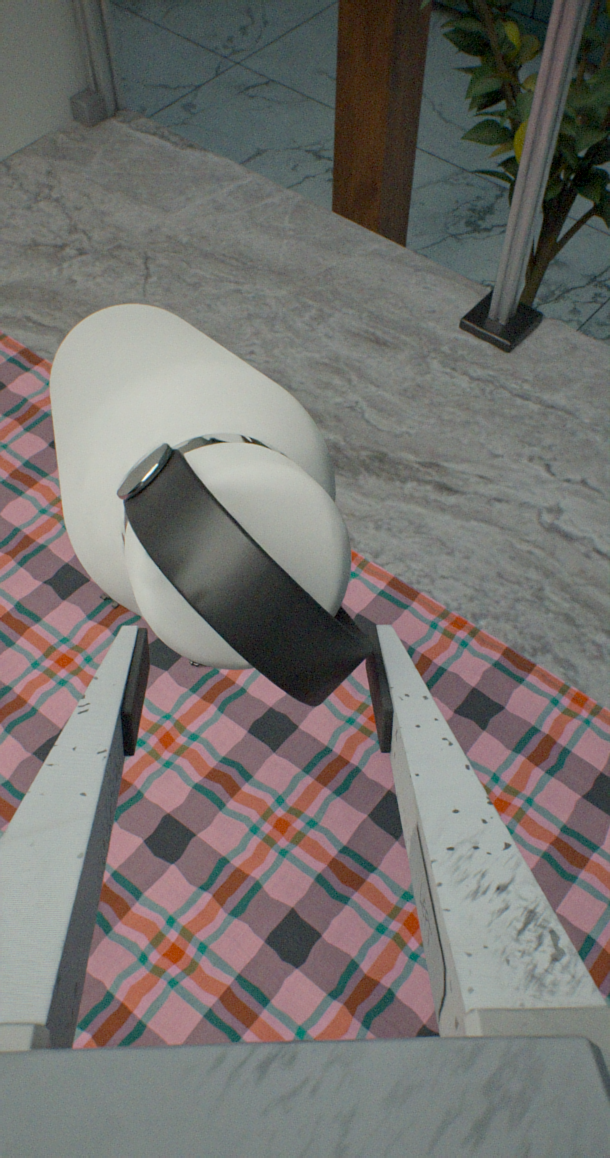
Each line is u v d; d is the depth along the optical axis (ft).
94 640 2.567
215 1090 0.310
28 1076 0.314
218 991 2.087
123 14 8.926
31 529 2.768
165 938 2.147
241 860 2.244
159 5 9.025
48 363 3.141
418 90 4.600
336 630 0.595
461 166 7.754
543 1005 0.420
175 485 0.623
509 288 3.113
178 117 8.067
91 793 0.537
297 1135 0.299
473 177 7.676
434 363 3.175
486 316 3.243
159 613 0.682
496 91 3.961
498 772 2.375
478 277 7.020
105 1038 2.036
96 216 3.567
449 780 0.554
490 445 2.978
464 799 0.539
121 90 3.884
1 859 0.490
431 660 2.547
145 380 0.810
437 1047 0.325
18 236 3.495
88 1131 0.299
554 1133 0.302
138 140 3.831
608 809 2.328
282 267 3.430
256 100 8.223
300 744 2.407
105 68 3.771
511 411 3.059
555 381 3.134
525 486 2.889
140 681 0.665
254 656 0.584
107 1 3.630
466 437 2.996
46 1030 0.397
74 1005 0.470
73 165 3.733
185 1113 0.304
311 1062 0.319
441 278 3.408
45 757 2.380
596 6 4.019
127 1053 0.321
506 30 3.927
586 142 3.650
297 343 3.218
